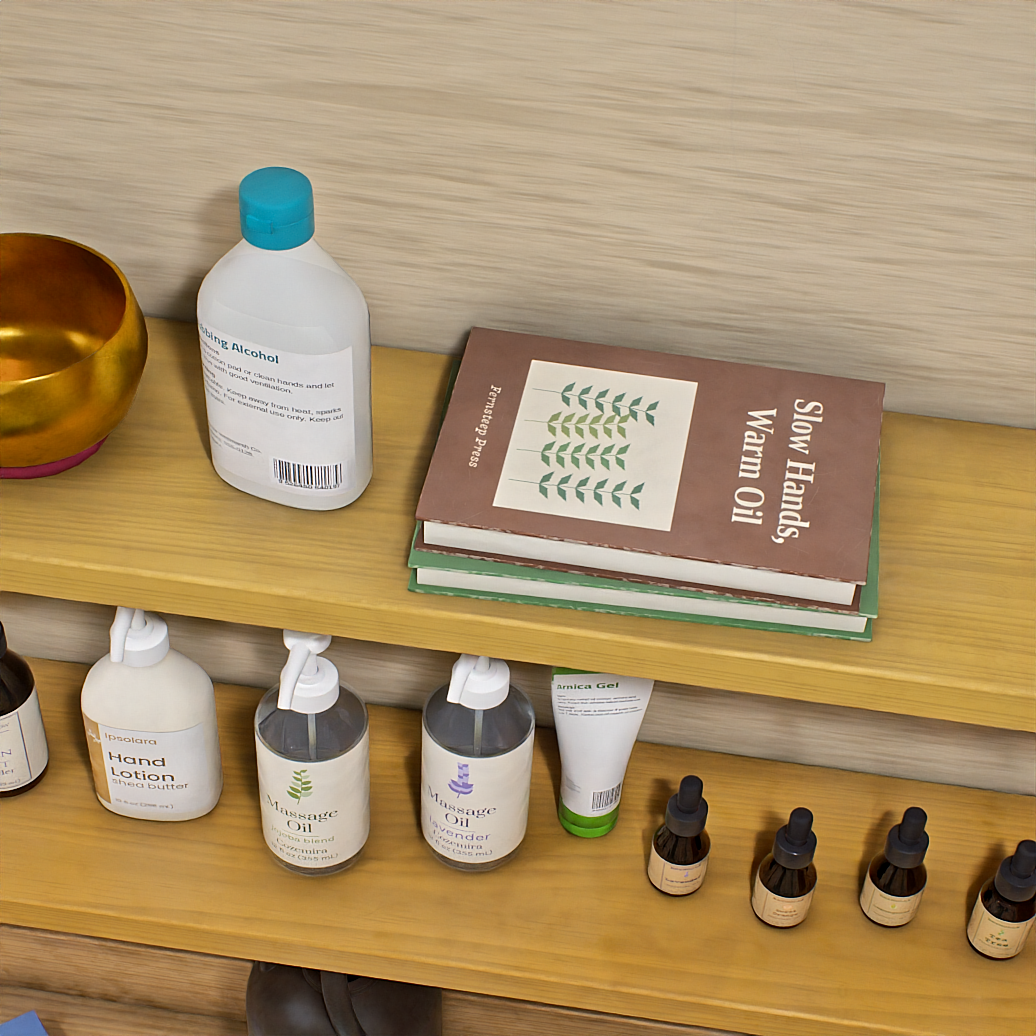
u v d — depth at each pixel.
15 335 1.115
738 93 1.004
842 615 1.012
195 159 1.082
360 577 1.035
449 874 1.297
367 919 1.273
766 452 1.043
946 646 1.018
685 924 1.278
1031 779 1.348
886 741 1.342
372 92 1.035
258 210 0.940
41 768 1.323
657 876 1.282
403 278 1.120
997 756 1.336
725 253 1.075
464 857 1.283
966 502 1.086
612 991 1.249
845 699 1.023
